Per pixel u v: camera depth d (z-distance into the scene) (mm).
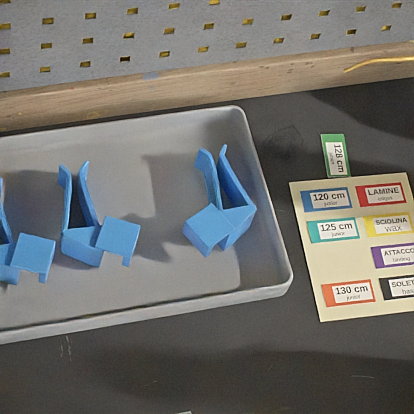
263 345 1119
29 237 1085
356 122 1251
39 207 1147
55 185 1161
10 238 1091
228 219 1128
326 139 1235
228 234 1119
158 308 1090
